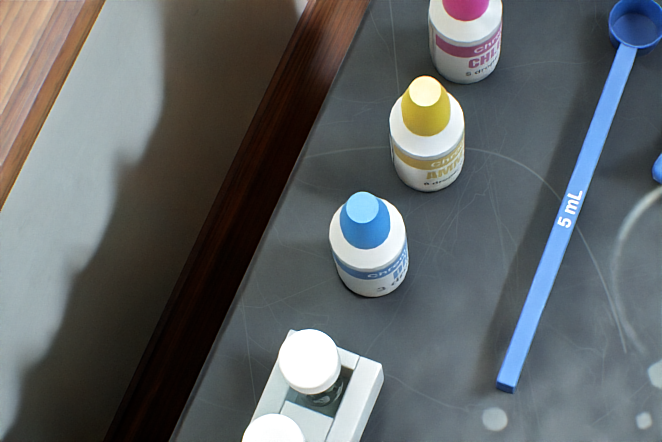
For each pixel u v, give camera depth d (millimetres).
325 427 615
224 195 1007
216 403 651
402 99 608
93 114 739
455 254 661
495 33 640
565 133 672
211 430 649
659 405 639
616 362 645
